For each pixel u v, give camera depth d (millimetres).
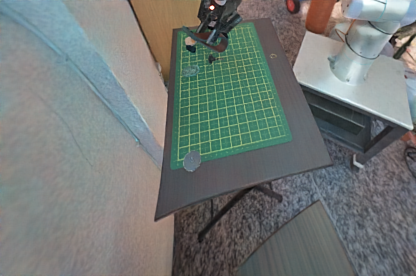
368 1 668
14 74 298
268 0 2234
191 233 997
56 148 336
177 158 521
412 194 1138
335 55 1012
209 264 956
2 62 291
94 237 418
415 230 1071
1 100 282
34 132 308
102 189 433
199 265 956
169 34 1251
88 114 418
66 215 356
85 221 393
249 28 850
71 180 360
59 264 358
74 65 394
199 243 982
